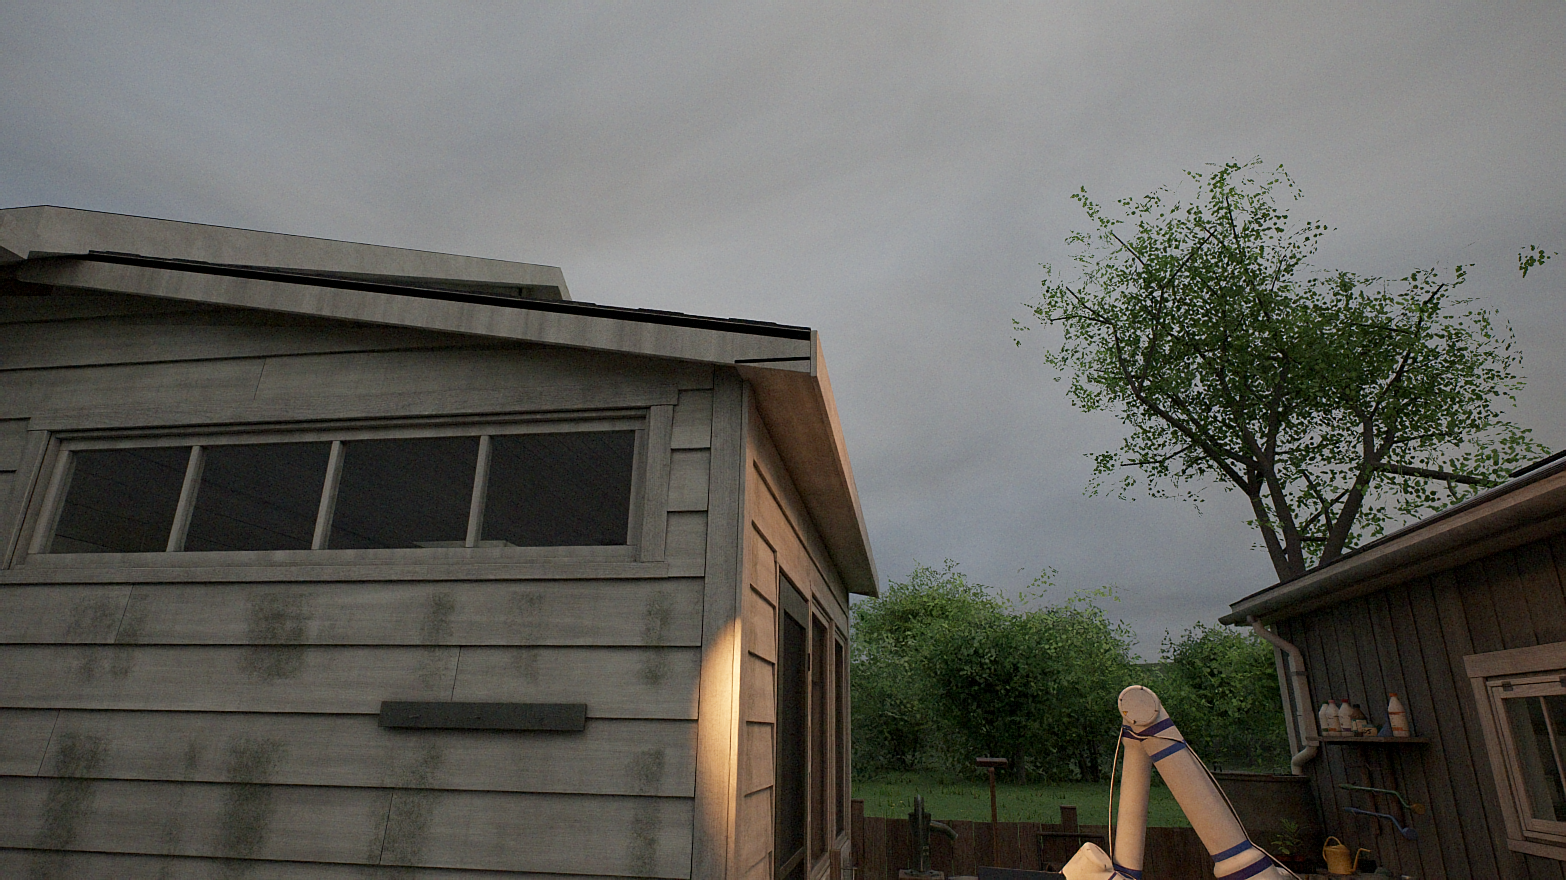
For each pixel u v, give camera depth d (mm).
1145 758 2735
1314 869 4471
